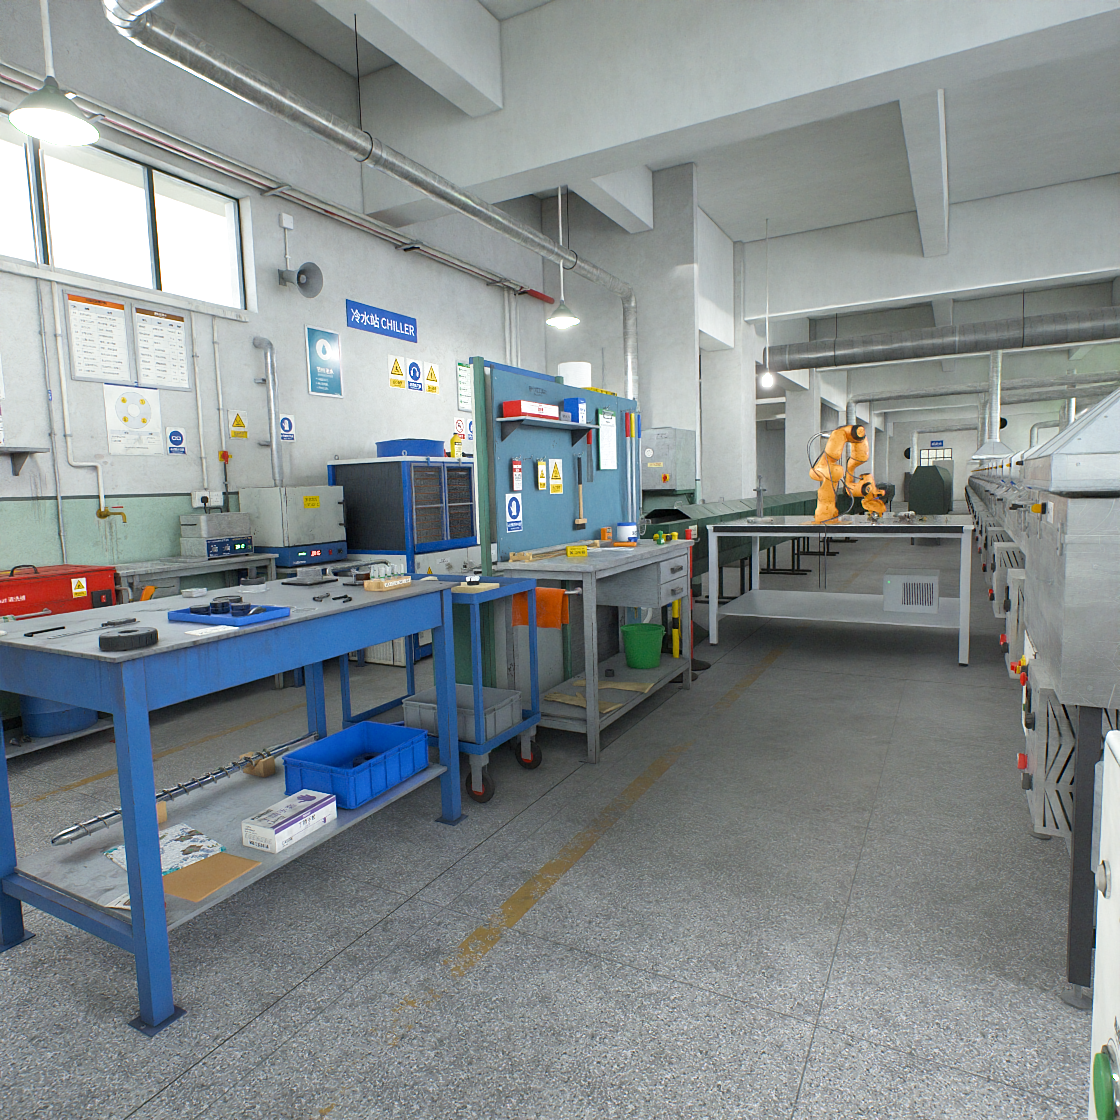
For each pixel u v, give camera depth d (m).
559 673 3.834
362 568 5.102
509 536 3.246
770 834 2.425
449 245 6.487
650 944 1.866
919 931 1.886
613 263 7.536
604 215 7.531
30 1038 1.605
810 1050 1.505
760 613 5.135
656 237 7.291
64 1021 1.654
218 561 4.007
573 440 3.739
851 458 4.963
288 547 4.449
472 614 2.627
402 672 4.731
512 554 3.184
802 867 2.213
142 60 4.044
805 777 2.878
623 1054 1.509
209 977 1.790
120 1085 1.469
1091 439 1.373
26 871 1.925
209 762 3.235
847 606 5.308
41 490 3.644
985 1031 1.542
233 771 2.457
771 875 2.174
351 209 5.145
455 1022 1.614
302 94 5.021
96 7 3.826
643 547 3.699
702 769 2.989
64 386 3.704
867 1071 1.447
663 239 7.258
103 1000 1.719
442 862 2.308
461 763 3.134
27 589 3.169
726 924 1.941
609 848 2.364
